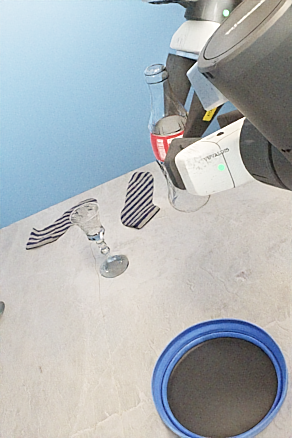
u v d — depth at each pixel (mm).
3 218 1023
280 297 583
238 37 141
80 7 779
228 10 345
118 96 909
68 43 816
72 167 987
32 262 872
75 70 853
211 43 166
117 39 834
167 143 403
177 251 739
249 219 738
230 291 625
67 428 533
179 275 691
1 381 639
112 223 880
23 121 892
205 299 631
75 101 894
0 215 1016
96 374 590
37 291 790
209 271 674
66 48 821
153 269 725
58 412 559
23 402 592
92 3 779
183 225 791
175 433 479
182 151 260
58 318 711
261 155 218
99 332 653
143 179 968
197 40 365
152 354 585
